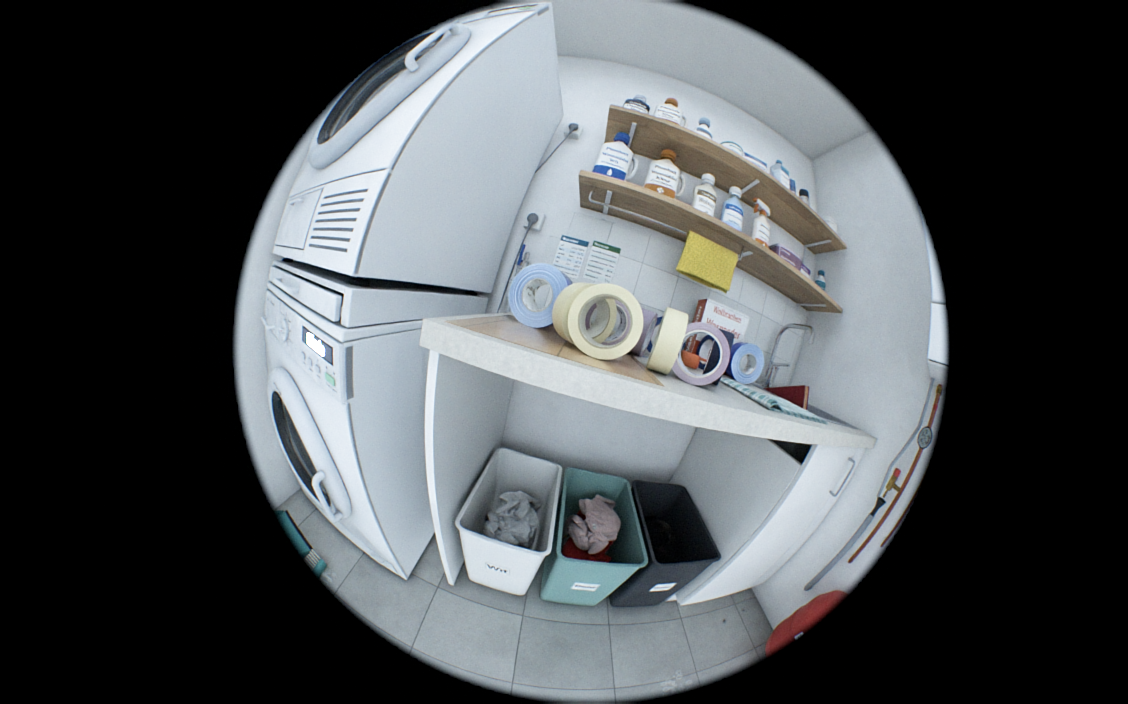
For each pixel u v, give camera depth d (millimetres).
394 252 289
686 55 469
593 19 320
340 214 191
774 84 383
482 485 619
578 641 340
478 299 711
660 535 674
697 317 810
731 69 442
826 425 362
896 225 269
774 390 674
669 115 596
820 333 808
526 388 928
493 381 633
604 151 636
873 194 353
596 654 288
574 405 943
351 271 209
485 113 307
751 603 441
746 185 695
